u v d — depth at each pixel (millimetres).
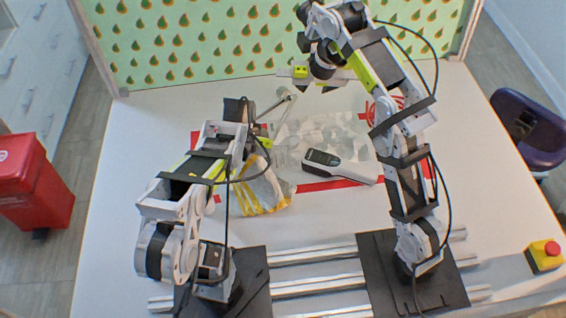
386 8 1267
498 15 2919
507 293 907
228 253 763
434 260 843
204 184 588
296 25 1279
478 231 1014
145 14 1175
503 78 2558
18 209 1756
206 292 817
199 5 1179
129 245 1023
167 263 535
